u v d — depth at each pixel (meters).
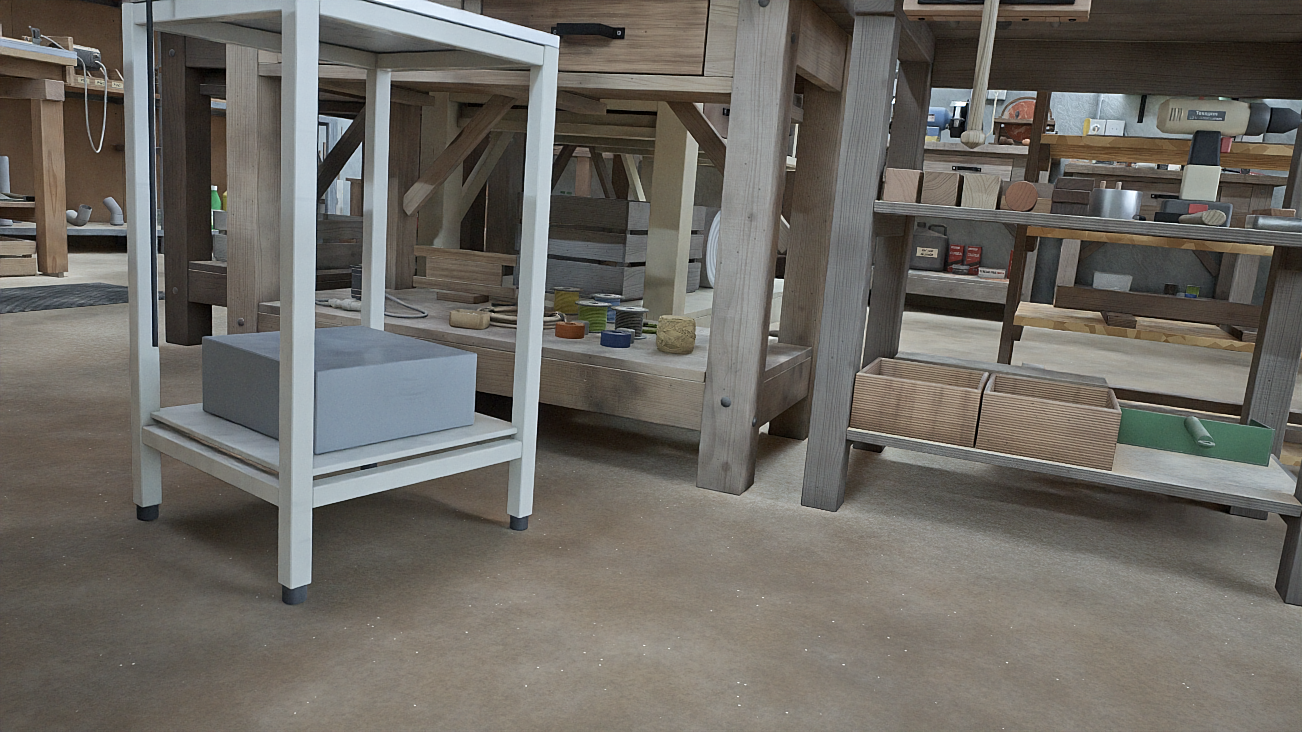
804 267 1.900
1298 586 1.268
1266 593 1.309
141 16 1.106
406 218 2.303
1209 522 1.617
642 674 0.948
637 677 0.942
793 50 1.465
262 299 1.913
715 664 0.981
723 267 1.505
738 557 1.282
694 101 1.927
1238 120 1.556
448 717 0.845
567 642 1.002
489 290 2.161
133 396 1.213
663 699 0.904
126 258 4.287
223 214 2.405
